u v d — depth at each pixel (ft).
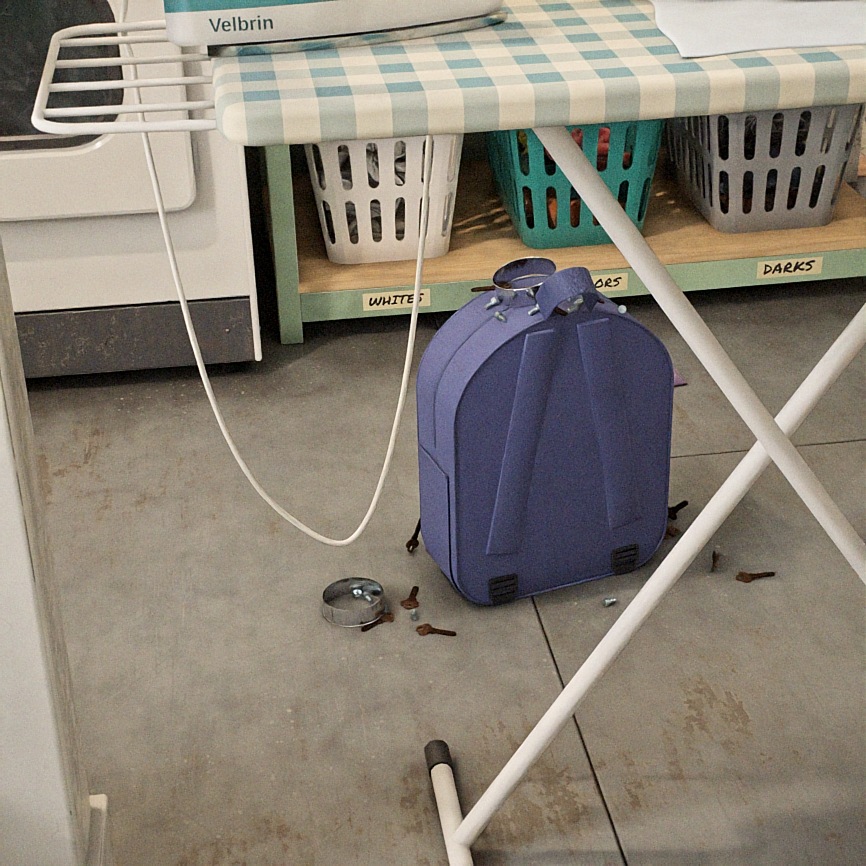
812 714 6.303
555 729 5.415
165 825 5.834
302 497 7.884
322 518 7.702
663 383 6.848
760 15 4.207
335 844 5.720
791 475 4.858
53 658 4.770
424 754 6.137
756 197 9.698
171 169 8.367
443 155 9.247
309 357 9.314
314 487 7.969
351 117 3.661
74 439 8.484
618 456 6.887
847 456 8.114
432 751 6.016
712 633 6.791
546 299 6.422
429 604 7.030
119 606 7.084
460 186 10.724
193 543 7.532
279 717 6.360
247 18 3.972
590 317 6.565
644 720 6.289
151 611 7.042
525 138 10.243
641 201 9.832
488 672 6.584
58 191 8.339
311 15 4.009
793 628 6.812
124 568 7.357
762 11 4.241
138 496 7.935
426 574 7.243
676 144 10.799
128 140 8.269
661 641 6.748
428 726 6.285
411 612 6.979
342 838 5.745
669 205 10.290
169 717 6.382
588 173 4.327
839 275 9.781
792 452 4.825
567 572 7.087
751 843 5.680
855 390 8.758
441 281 9.431
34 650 4.721
